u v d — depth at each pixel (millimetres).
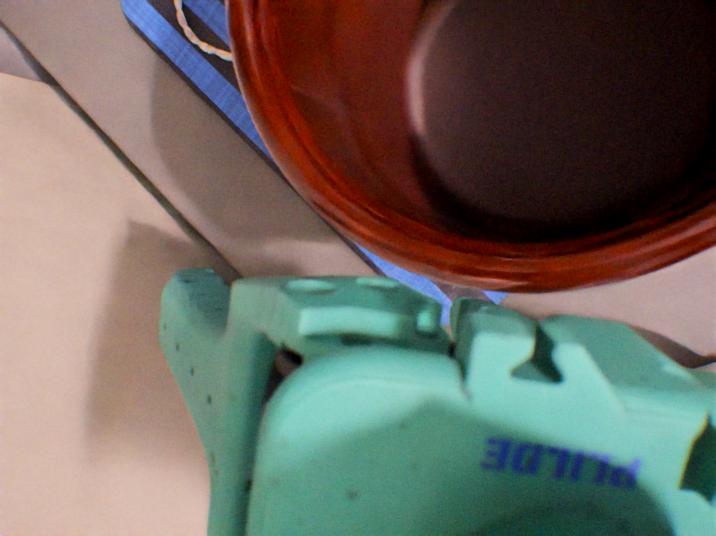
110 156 383
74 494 190
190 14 299
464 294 264
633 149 228
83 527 184
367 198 133
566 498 57
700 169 187
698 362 238
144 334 273
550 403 55
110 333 258
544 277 116
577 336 69
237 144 300
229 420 85
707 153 198
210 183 307
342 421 55
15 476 182
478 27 243
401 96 250
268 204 297
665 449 56
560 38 233
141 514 201
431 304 74
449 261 122
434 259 123
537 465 56
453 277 123
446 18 247
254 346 82
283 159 133
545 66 236
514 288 119
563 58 234
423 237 126
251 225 301
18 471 183
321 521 57
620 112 229
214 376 90
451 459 56
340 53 187
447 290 267
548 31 235
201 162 308
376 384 54
